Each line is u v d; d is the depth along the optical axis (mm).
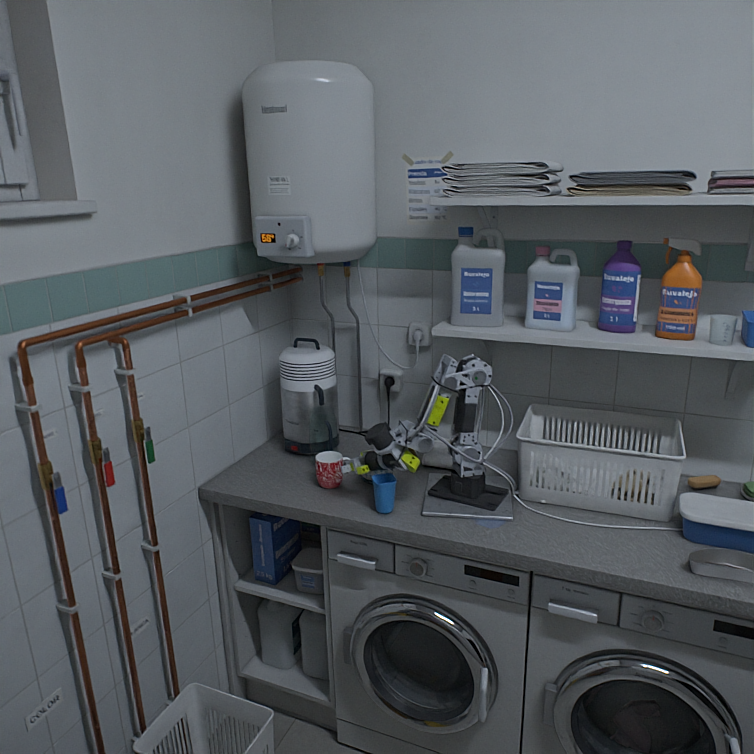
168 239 1741
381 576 1844
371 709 2014
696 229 1775
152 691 1868
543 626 1678
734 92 1651
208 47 1810
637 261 1750
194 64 1765
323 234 1819
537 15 1778
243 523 2145
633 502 1727
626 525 1704
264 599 2248
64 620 1544
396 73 1976
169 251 1749
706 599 1429
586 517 1748
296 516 1836
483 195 1744
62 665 1552
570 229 1906
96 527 1607
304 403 2106
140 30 1576
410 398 2283
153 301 1711
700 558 1525
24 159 1427
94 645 1641
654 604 1533
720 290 1794
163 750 1943
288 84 1698
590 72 1767
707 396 1888
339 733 2106
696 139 1714
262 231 1835
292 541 2187
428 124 1982
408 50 1942
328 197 1793
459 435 1768
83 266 1491
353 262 2218
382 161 2074
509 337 1817
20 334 1358
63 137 1421
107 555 1651
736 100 1654
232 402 2090
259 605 2295
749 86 1635
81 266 1485
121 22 1520
